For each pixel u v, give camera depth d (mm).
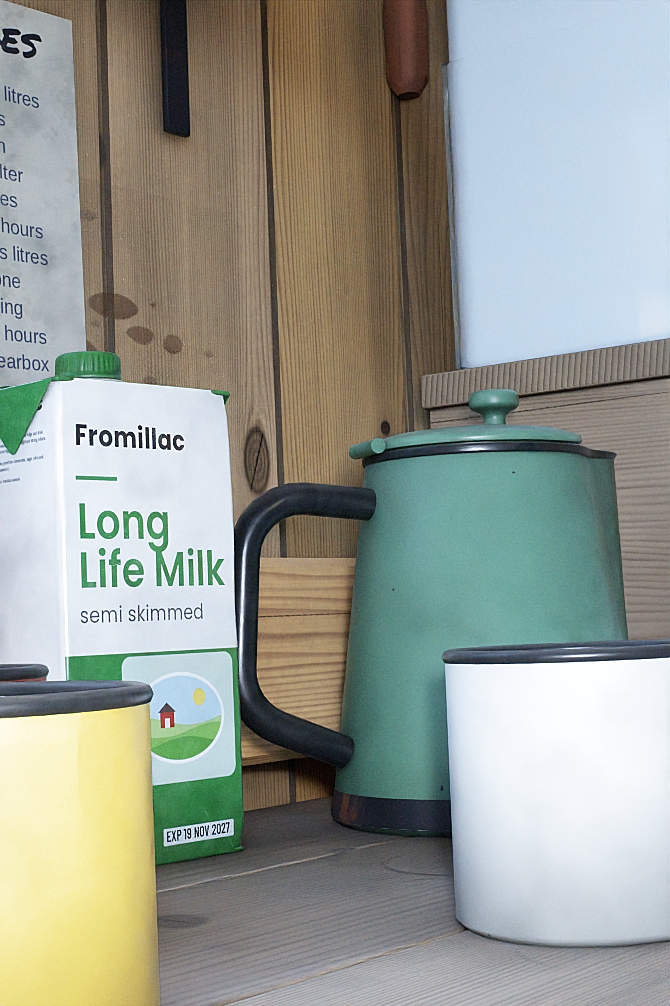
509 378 911
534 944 457
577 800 451
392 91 1212
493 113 941
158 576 643
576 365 884
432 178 1237
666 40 870
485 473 708
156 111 1007
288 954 459
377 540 729
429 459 715
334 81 1154
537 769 456
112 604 627
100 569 624
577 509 723
